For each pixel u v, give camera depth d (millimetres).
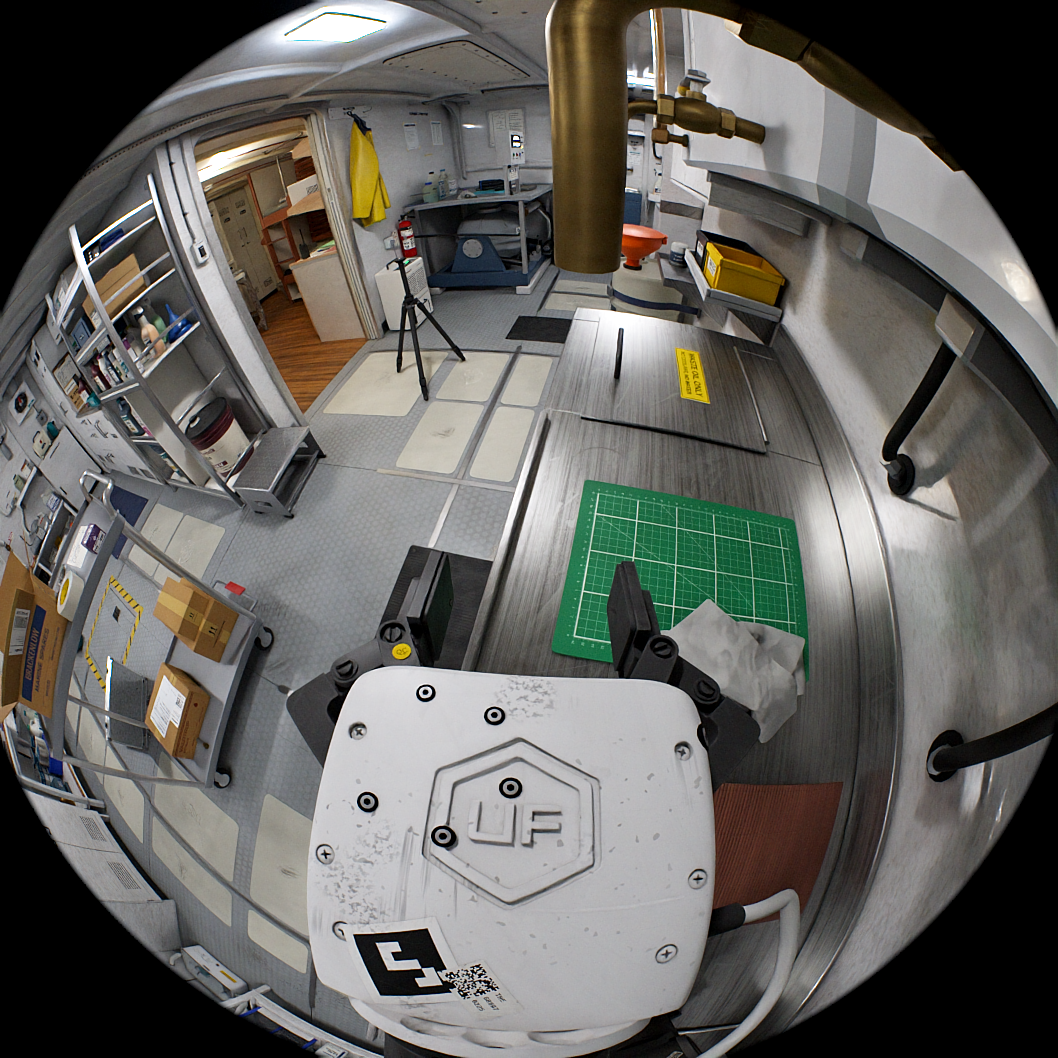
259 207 2115
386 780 67
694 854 53
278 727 1030
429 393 1947
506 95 1610
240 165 1211
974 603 142
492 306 2540
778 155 98
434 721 81
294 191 1363
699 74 75
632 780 69
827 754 255
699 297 995
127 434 1247
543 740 78
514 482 1568
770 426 513
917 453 250
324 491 1610
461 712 84
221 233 2399
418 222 2179
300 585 1347
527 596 385
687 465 471
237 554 1443
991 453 125
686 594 372
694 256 835
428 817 61
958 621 161
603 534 417
